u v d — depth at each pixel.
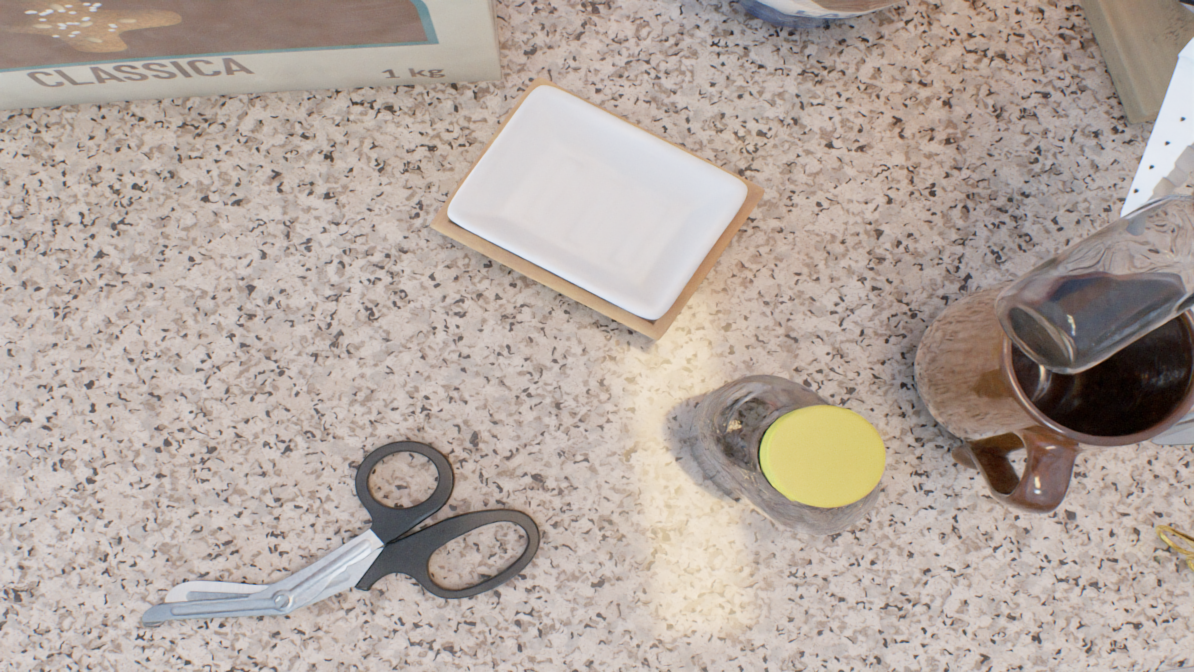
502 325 0.529
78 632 0.510
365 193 0.536
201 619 0.512
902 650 0.514
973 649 0.515
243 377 0.525
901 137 0.543
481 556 0.517
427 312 0.530
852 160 0.541
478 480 0.521
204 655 0.510
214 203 0.534
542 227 0.512
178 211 0.534
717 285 0.533
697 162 0.489
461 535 0.510
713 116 0.543
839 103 0.545
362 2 0.440
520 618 0.514
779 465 0.369
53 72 0.492
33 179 0.535
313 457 0.521
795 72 0.546
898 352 0.531
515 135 0.492
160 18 0.442
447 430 0.523
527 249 0.484
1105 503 0.524
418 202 0.536
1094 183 0.542
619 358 0.528
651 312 0.481
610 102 0.543
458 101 0.542
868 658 0.514
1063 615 0.517
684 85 0.545
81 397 0.523
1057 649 0.515
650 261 0.511
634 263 0.510
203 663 0.509
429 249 0.533
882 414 0.527
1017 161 0.542
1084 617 0.517
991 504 0.523
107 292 0.529
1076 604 0.518
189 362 0.525
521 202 0.514
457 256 0.533
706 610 0.515
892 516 0.521
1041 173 0.542
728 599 0.516
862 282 0.534
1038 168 0.542
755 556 0.518
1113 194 0.541
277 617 0.512
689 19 0.548
